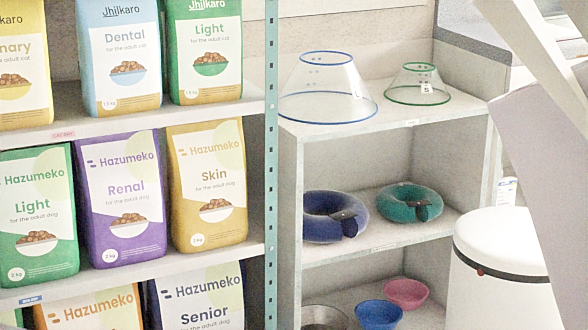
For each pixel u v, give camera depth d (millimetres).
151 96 1797
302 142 1969
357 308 2443
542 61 335
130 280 1888
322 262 2122
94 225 1846
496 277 1822
